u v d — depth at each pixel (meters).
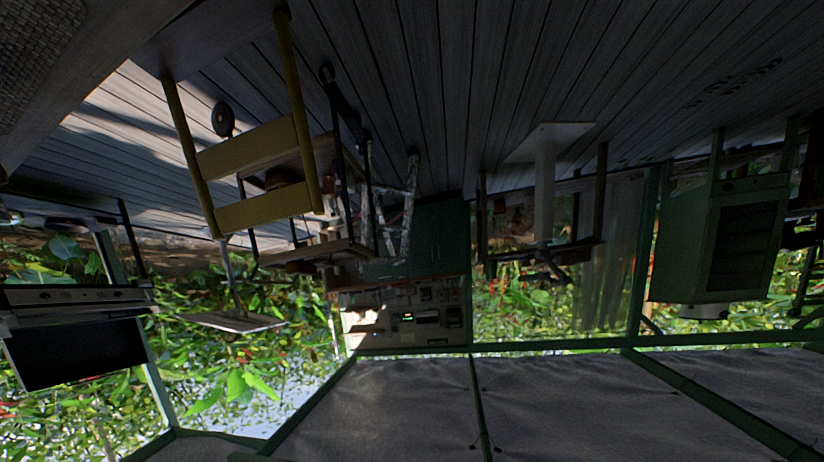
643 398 1.885
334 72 0.907
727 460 1.246
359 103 1.129
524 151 1.681
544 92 1.159
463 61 0.959
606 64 1.008
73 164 1.223
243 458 1.628
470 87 1.111
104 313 1.768
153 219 2.066
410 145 1.509
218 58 0.480
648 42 0.902
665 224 2.032
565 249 1.962
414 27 0.808
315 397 2.661
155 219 2.072
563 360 2.686
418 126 1.339
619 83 1.120
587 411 1.823
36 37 0.199
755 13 0.765
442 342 3.113
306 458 1.815
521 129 1.445
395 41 0.852
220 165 0.556
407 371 3.065
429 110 1.223
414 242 2.480
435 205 2.313
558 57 0.966
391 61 0.931
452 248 2.390
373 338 3.402
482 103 1.206
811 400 1.461
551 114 1.327
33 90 0.247
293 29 0.768
